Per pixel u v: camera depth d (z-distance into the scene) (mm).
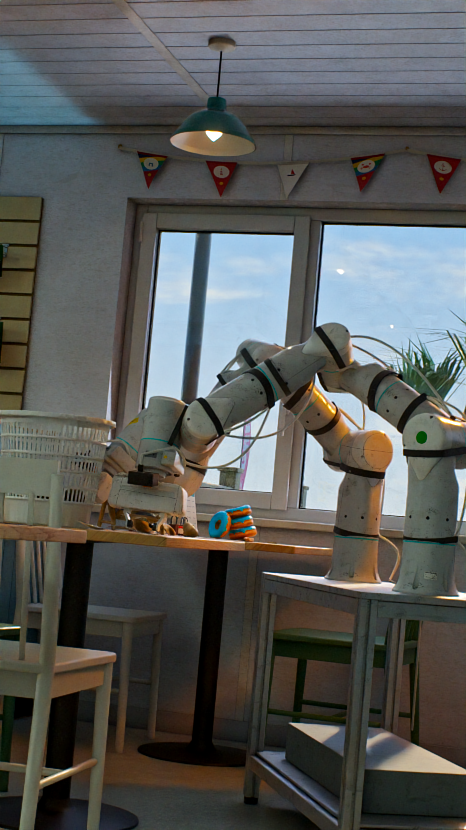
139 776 4251
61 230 5587
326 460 3989
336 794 3365
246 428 8333
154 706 5043
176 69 4813
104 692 3274
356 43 4419
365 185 5268
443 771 3247
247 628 5201
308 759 3641
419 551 3257
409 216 5321
